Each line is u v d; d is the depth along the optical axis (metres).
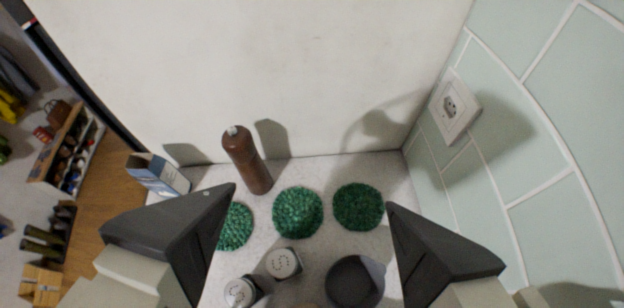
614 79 0.061
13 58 0.598
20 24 0.093
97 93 0.229
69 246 1.028
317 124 0.378
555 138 0.121
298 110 0.342
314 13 0.206
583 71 0.084
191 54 0.225
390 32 0.231
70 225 1.116
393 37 0.237
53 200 1.111
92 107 0.250
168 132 0.342
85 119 1.466
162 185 0.330
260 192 0.395
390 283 0.325
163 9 0.166
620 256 0.057
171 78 0.248
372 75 0.291
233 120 0.343
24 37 1.312
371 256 0.351
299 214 0.388
